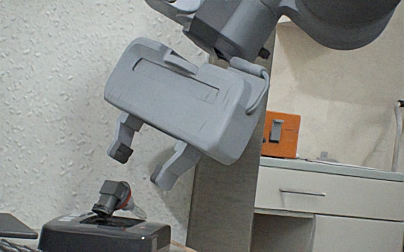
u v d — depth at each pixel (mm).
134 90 881
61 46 943
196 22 823
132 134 895
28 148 935
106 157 968
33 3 930
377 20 761
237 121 775
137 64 903
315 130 3535
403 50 3678
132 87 885
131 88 886
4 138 925
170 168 808
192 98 813
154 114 840
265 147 2997
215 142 767
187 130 796
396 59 3667
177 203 1003
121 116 889
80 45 951
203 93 809
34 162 938
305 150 3522
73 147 953
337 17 749
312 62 3516
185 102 817
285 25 3446
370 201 3106
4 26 919
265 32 842
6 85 923
